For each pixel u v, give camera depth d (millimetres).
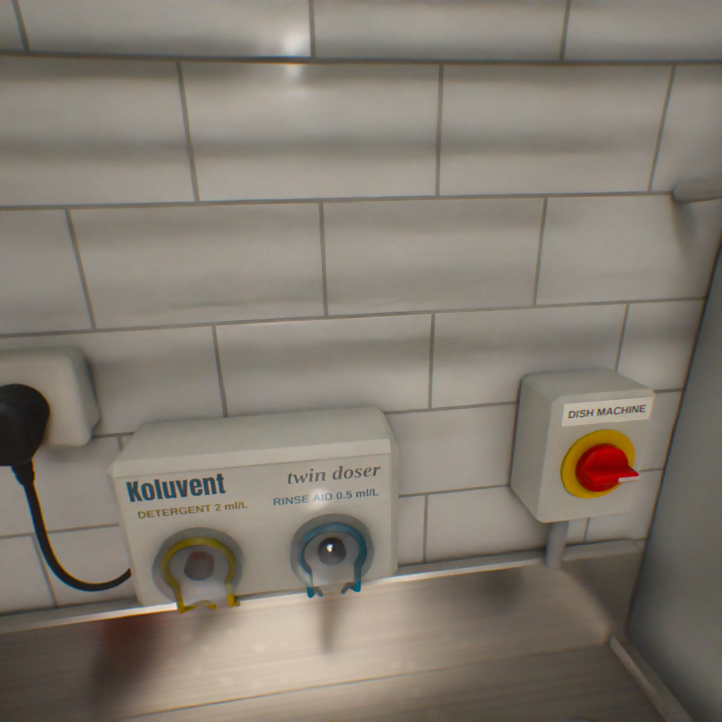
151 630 462
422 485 475
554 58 354
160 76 324
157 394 403
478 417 456
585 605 537
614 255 417
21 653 450
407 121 355
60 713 483
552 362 447
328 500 363
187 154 343
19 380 343
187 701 503
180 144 340
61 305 367
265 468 345
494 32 343
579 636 554
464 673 535
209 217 360
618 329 444
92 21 309
